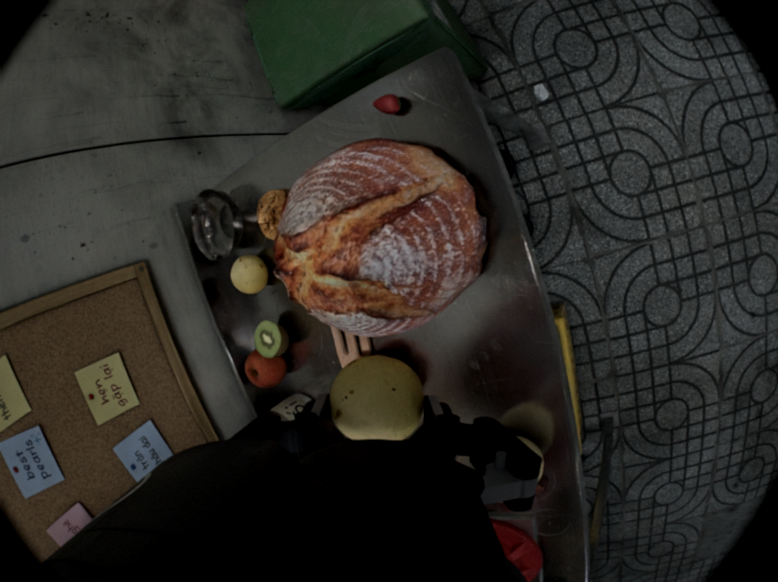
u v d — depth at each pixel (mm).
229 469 54
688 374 976
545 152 1053
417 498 85
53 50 392
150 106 575
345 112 449
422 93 398
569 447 425
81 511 332
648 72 809
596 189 1008
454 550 59
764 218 723
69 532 304
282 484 57
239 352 630
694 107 766
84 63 453
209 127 685
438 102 393
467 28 1034
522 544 472
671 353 998
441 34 686
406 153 375
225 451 61
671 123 825
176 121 621
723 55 640
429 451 116
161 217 573
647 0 711
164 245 570
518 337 425
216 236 609
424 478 97
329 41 656
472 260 382
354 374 226
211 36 715
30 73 359
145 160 559
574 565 462
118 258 498
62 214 425
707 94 725
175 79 626
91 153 472
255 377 590
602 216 1021
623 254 1017
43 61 378
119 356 454
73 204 442
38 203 390
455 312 454
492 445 171
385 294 381
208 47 705
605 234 1031
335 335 540
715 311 888
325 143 475
